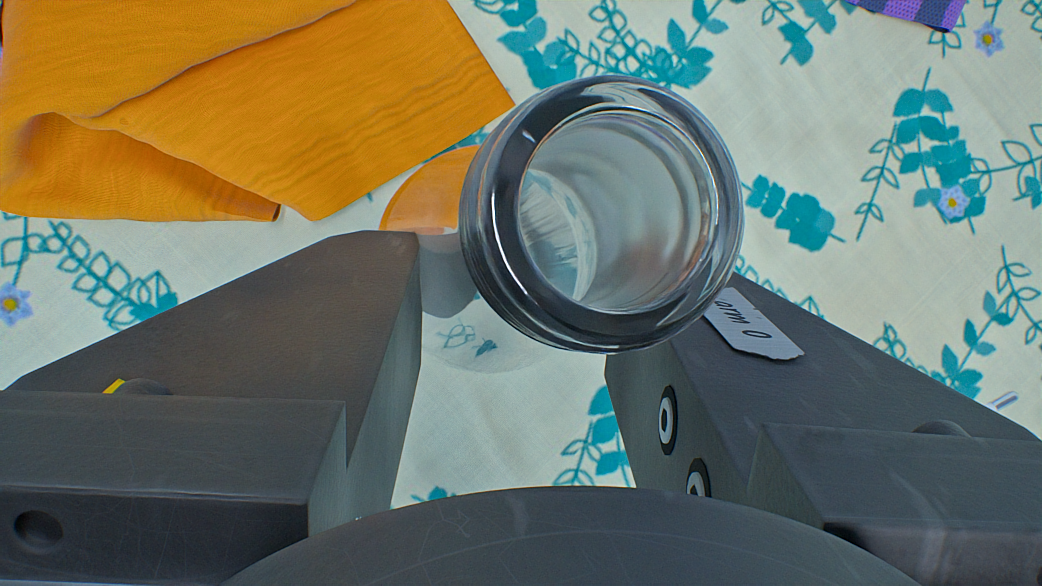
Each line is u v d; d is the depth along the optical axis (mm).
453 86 286
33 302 266
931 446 60
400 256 115
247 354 81
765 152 309
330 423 56
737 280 117
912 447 60
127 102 253
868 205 316
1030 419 329
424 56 284
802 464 56
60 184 264
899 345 319
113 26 239
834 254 314
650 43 301
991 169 325
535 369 295
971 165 323
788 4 310
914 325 320
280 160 263
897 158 318
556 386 296
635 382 111
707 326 98
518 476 294
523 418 294
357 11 279
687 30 303
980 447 60
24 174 257
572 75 296
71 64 236
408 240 123
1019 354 328
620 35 299
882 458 57
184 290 274
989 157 325
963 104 322
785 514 56
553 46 295
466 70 287
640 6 300
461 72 287
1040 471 57
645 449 102
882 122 317
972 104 323
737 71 306
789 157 310
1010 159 326
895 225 318
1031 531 50
